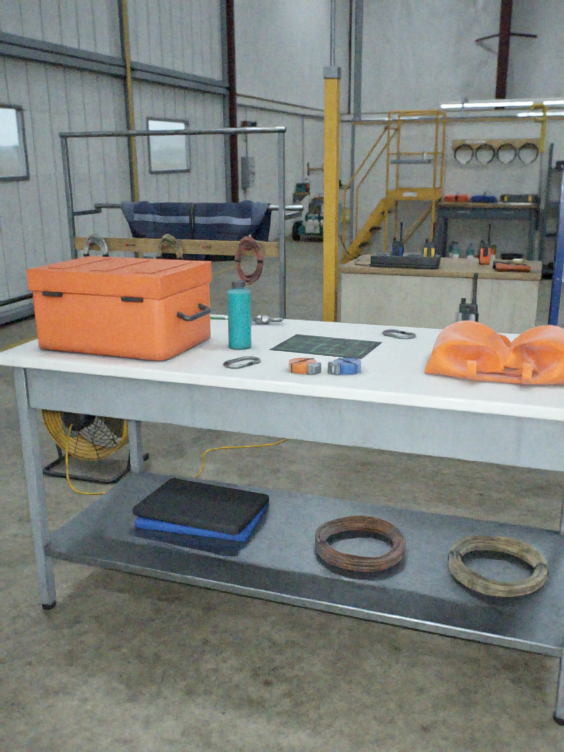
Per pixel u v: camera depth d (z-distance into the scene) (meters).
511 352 1.945
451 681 2.175
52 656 2.304
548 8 16.144
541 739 1.956
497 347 2.108
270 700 2.108
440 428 1.899
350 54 17.754
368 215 10.046
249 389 2.000
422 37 17.153
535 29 16.343
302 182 14.647
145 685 2.173
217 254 4.220
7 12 6.665
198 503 2.627
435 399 1.830
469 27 16.768
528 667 2.231
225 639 2.376
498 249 9.601
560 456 1.815
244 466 3.703
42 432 4.195
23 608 2.552
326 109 3.998
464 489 3.422
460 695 2.119
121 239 4.403
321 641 2.361
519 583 2.182
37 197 7.280
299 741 1.959
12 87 6.810
